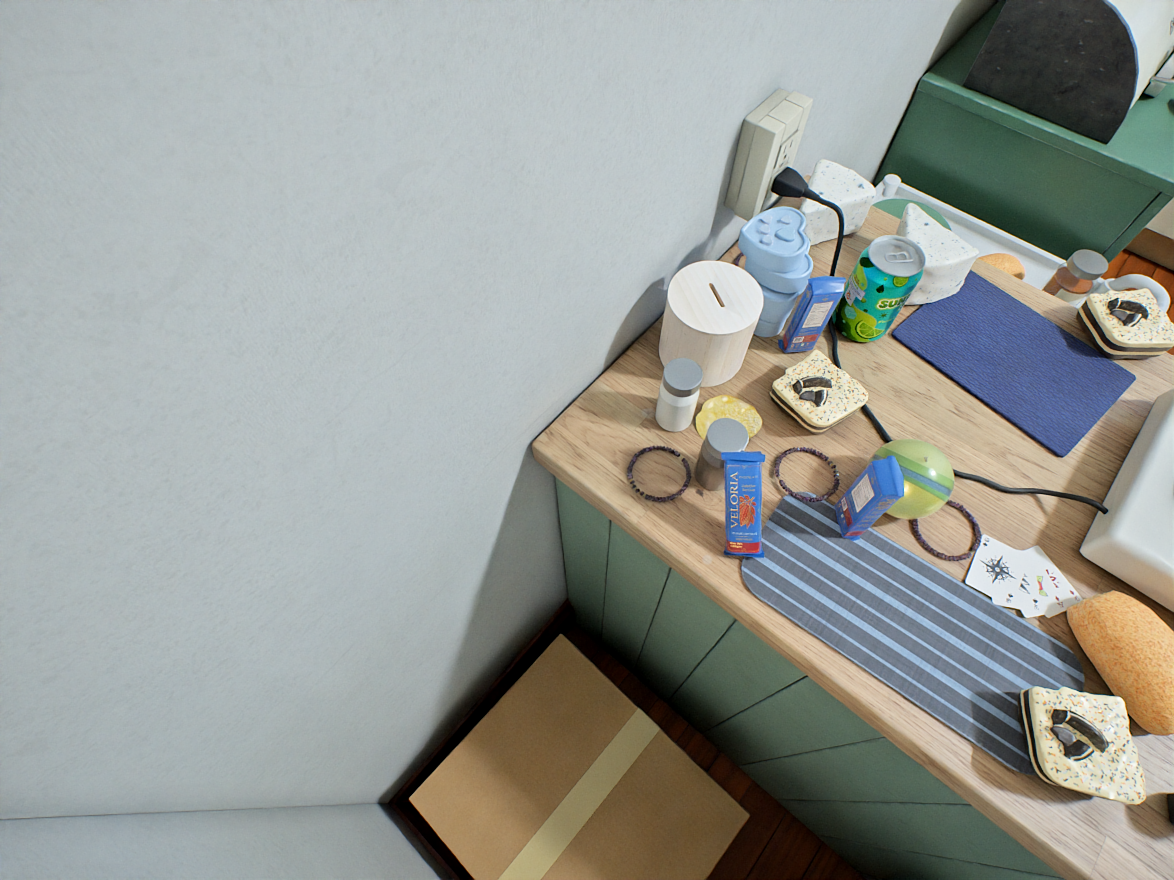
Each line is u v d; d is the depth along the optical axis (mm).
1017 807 534
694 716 1304
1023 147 1083
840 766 858
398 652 779
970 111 1092
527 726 1091
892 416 719
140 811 531
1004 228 1194
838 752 822
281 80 274
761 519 661
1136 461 644
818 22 661
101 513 331
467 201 408
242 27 251
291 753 705
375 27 293
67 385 279
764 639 633
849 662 592
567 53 401
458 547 732
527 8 355
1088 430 702
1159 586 589
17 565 311
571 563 1109
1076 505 664
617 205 559
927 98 1131
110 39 222
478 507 710
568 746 1075
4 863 383
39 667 359
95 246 256
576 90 428
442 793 1044
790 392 688
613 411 727
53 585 334
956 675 581
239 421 368
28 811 423
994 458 692
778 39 613
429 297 435
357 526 535
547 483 841
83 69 221
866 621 606
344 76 295
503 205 439
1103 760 510
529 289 528
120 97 233
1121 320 727
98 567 350
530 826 1020
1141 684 541
